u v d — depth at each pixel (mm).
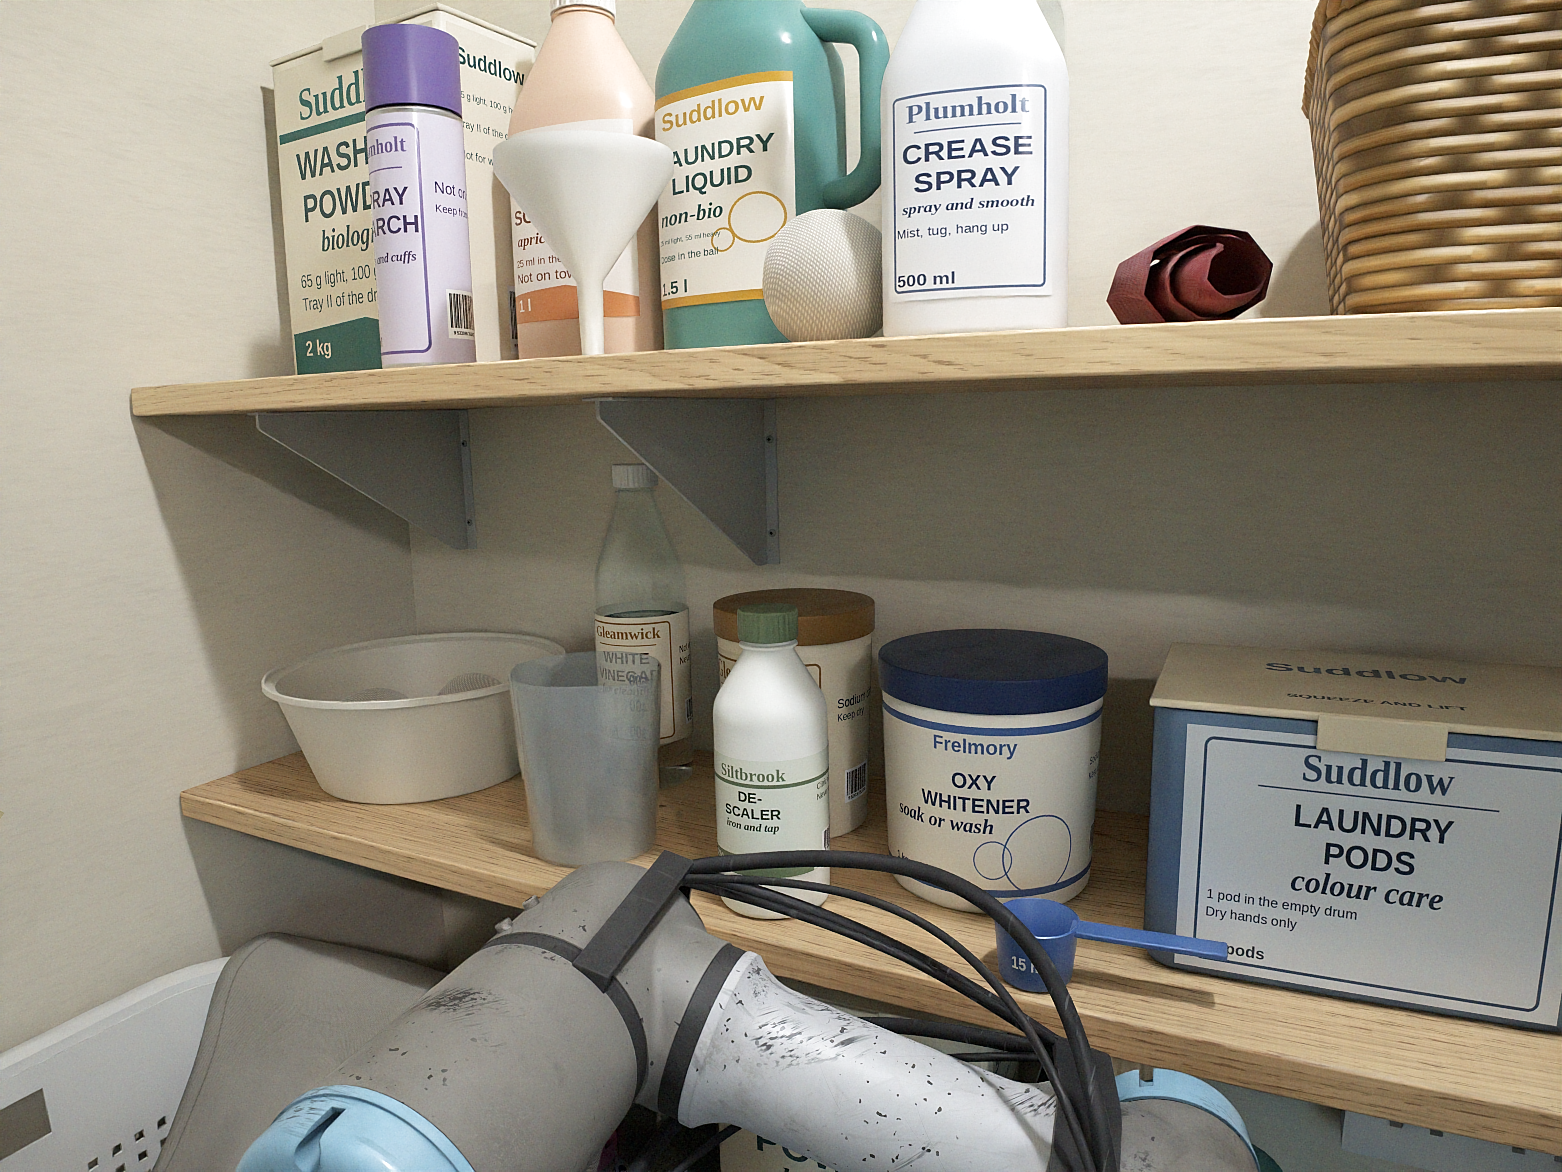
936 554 710
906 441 708
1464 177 359
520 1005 299
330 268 754
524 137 518
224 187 755
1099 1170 290
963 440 689
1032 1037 317
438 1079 264
